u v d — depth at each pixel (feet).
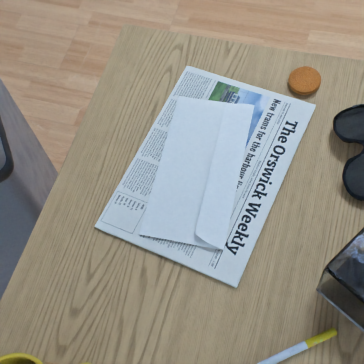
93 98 2.741
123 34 2.920
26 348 2.194
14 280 2.329
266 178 2.427
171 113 2.636
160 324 2.187
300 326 2.138
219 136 2.501
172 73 2.771
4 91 3.984
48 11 6.421
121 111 2.689
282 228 2.329
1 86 3.940
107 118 2.677
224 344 2.130
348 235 2.291
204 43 2.843
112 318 2.215
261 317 2.165
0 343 2.213
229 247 2.291
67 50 6.126
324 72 2.688
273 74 2.711
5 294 2.304
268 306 2.183
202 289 2.237
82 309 2.244
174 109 2.645
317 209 2.356
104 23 6.266
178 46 2.850
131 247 2.349
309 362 2.077
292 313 2.163
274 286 2.217
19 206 3.379
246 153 2.496
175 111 2.624
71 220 2.435
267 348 2.111
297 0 6.161
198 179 2.434
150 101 2.702
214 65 2.771
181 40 2.867
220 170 2.425
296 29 5.973
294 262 2.256
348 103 2.593
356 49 5.773
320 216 2.340
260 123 2.564
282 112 2.581
